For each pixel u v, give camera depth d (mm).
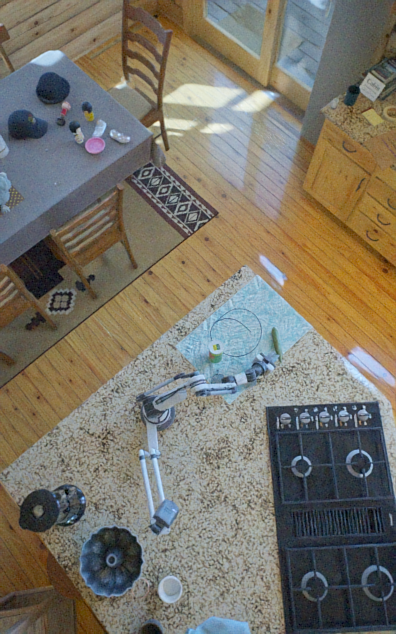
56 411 2953
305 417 1993
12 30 3496
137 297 3238
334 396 2063
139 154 2861
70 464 1967
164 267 3322
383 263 3317
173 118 3827
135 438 2005
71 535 1865
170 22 4256
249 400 2061
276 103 3877
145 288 3262
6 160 2750
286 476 1934
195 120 3817
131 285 3272
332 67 3043
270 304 2227
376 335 3119
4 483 1940
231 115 3833
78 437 2008
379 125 2626
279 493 1910
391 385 2993
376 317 3166
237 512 1892
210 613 1760
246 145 3716
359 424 2009
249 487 1927
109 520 1885
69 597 2054
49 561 2108
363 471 1896
